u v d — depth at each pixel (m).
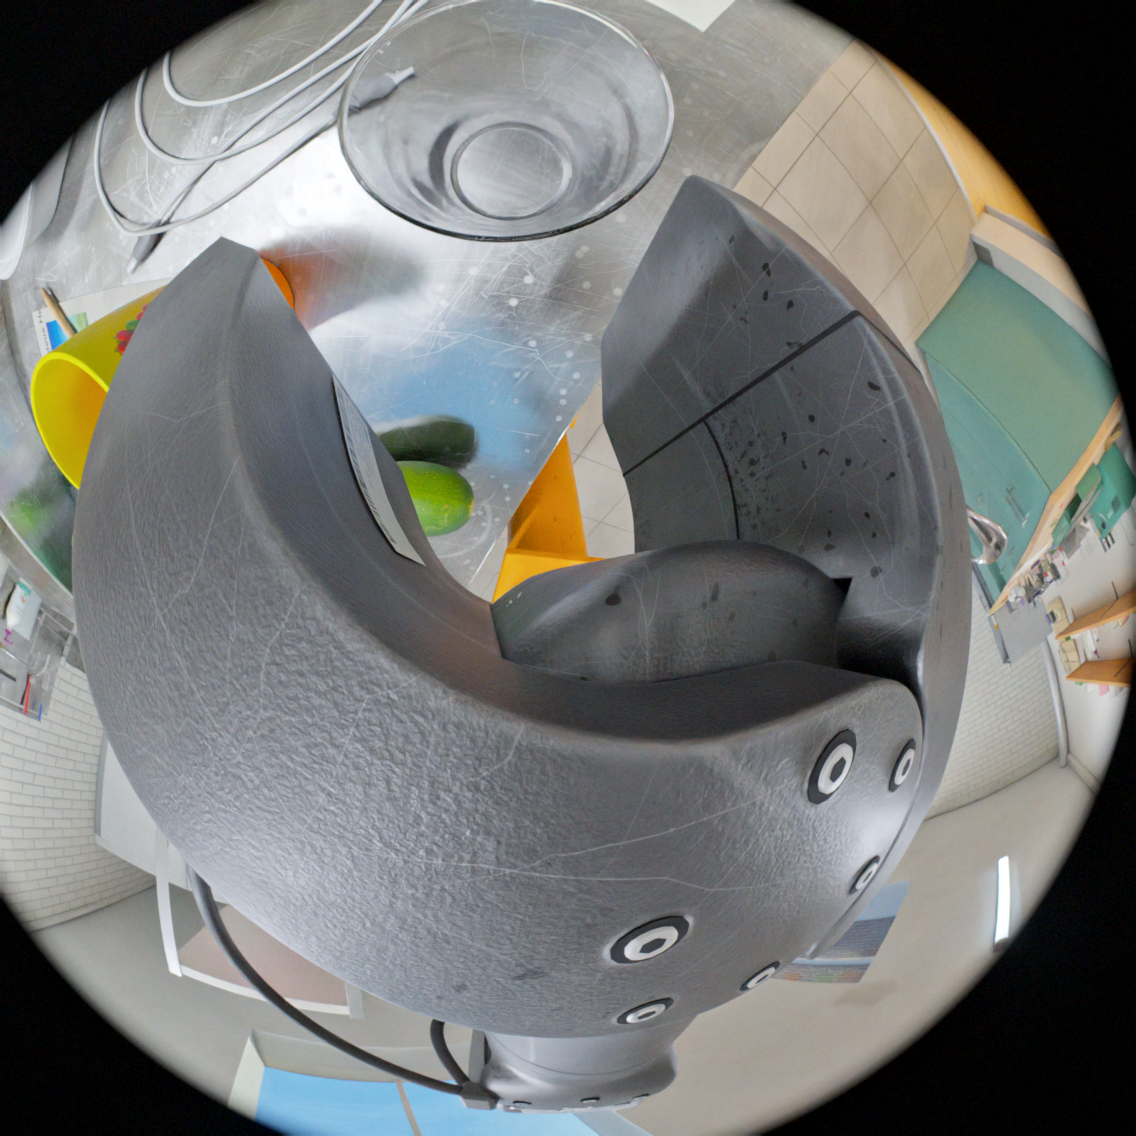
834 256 0.534
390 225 0.108
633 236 0.116
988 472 0.575
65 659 0.828
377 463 0.056
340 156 0.071
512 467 0.243
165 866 0.290
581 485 1.465
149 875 1.017
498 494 0.265
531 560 0.495
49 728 0.552
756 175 0.413
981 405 0.409
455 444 0.224
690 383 0.056
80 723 0.869
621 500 1.541
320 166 0.072
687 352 0.052
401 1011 0.875
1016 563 0.542
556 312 0.153
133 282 0.075
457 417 0.207
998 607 1.141
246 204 0.075
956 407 0.604
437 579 0.053
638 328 0.066
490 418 0.209
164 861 0.296
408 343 0.163
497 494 0.264
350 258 0.118
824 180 0.330
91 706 1.026
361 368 0.172
